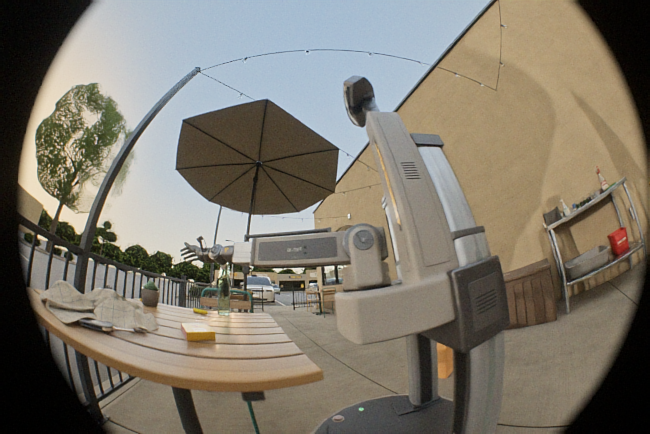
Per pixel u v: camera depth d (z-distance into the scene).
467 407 0.132
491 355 0.176
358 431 0.271
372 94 0.559
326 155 1.874
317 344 1.934
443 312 0.234
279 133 1.554
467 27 1.444
